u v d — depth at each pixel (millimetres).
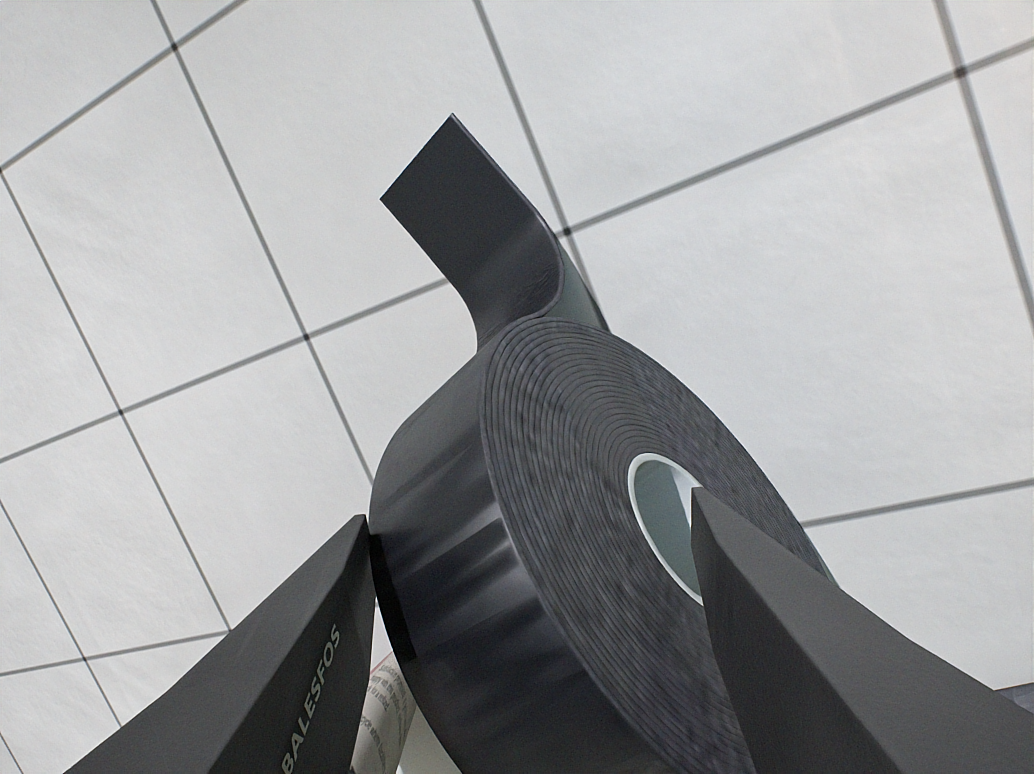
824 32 135
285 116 179
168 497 232
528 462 106
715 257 153
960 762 62
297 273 191
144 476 233
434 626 101
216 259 199
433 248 173
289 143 181
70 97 200
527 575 93
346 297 188
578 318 167
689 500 138
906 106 134
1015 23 125
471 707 98
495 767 99
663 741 91
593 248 162
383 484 118
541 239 161
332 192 180
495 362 116
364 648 105
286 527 218
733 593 93
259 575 228
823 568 164
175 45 184
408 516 109
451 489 104
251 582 230
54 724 293
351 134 174
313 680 89
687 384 163
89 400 232
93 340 224
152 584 247
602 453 121
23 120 208
